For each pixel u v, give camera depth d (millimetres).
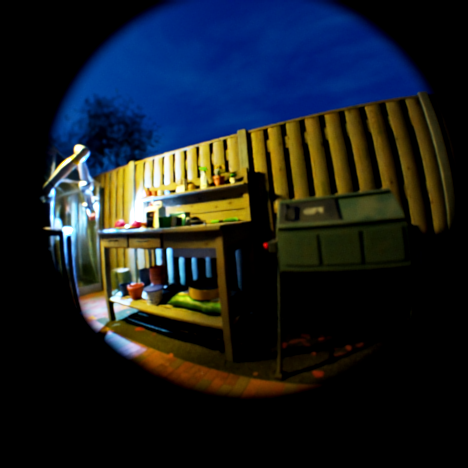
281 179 1720
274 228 1726
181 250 1328
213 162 2036
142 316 1670
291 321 1478
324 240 900
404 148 1369
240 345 1215
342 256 861
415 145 1363
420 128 1330
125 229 1575
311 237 924
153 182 2365
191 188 1871
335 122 1596
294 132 1723
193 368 977
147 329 1432
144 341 1246
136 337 1291
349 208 948
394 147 1426
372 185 1437
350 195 997
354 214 907
